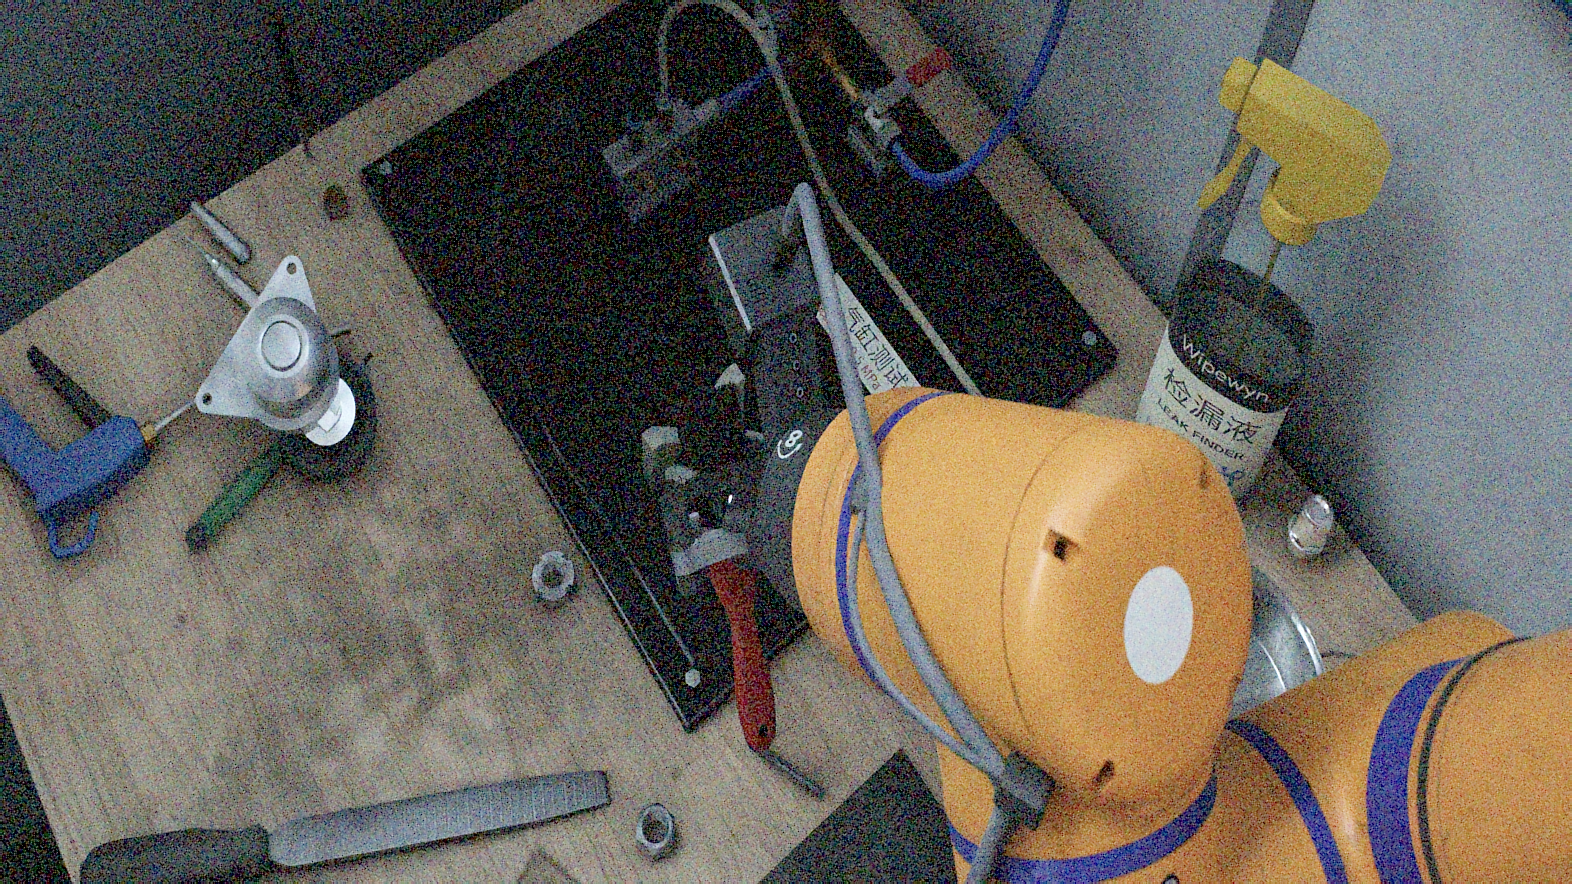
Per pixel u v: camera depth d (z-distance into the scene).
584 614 0.893
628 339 0.971
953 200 1.033
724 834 0.837
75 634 0.875
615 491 0.920
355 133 1.052
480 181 1.024
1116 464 0.476
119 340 0.967
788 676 0.881
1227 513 0.497
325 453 0.914
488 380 0.952
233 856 0.800
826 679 0.881
